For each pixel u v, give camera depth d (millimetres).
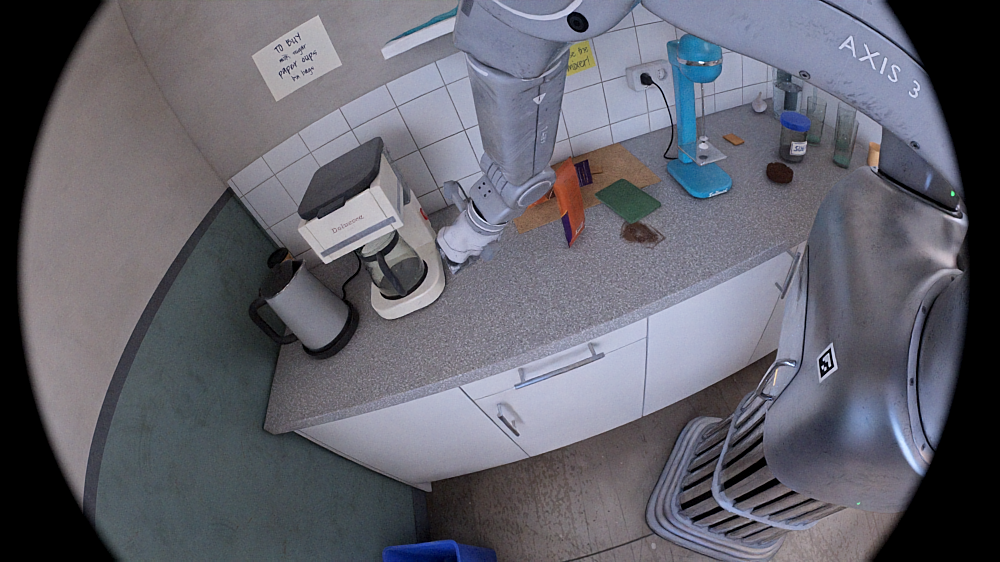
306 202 636
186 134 724
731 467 526
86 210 375
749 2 66
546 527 1109
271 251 1030
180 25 523
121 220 475
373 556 847
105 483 253
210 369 637
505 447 1074
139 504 305
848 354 177
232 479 558
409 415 814
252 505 570
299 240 1054
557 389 849
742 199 699
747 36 78
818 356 216
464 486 1325
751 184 719
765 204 663
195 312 648
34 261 221
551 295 711
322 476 848
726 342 906
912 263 155
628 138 1024
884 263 177
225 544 440
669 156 898
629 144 1002
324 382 750
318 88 772
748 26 74
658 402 1091
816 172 660
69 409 242
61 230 302
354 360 768
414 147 936
